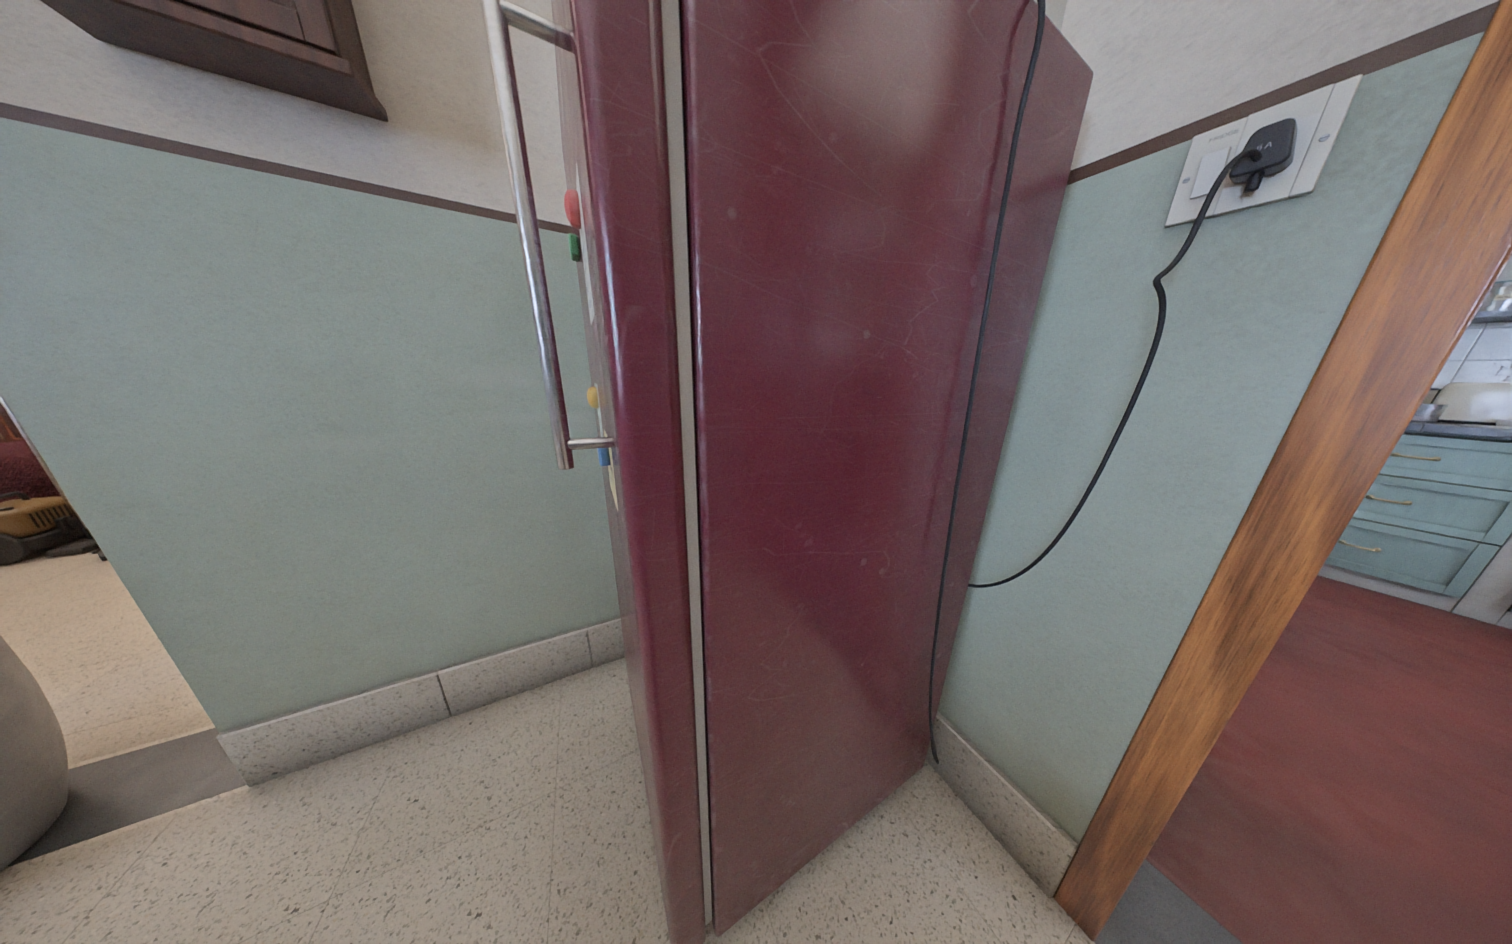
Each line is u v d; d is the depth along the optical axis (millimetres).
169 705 890
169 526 589
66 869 603
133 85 471
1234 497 392
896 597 504
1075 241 487
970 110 326
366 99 534
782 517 349
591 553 963
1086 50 455
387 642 786
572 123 275
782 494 341
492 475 798
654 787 381
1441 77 278
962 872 645
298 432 632
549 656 973
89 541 1567
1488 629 1407
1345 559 1703
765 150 245
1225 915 605
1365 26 301
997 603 646
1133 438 459
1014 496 598
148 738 812
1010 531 610
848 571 429
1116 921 594
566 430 266
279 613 685
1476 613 1464
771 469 326
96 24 429
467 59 610
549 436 834
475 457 773
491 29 192
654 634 311
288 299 585
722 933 522
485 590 857
